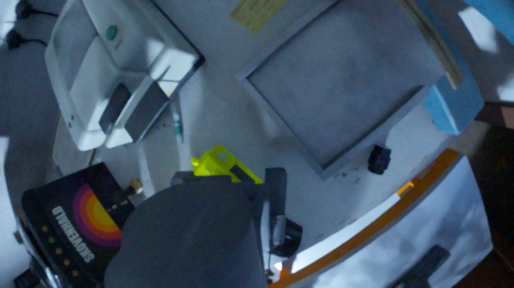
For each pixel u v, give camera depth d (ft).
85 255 0.763
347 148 0.701
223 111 1.014
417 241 0.898
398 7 0.542
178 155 1.127
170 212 0.254
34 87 0.953
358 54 0.625
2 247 1.057
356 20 0.596
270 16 0.861
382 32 0.585
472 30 0.634
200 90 1.014
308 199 1.029
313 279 1.085
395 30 0.570
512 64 0.442
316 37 0.642
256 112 0.983
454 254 0.855
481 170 2.660
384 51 0.601
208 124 1.046
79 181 1.017
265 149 1.015
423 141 0.839
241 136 1.025
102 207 1.073
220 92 0.995
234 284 0.205
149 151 1.168
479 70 0.780
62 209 0.797
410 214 0.878
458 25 0.728
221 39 0.933
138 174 1.234
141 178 1.236
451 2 0.646
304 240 1.091
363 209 0.981
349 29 0.610
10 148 0.953
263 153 1.022
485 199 2.719
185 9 0.927
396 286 0.957
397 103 0.632
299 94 0.700
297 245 1.003
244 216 0.241
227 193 0.289
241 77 0.689
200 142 1.078
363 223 2.375
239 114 1.001
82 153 1.342
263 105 0.696
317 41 0.644
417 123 0.829
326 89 0.677
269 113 0.698
